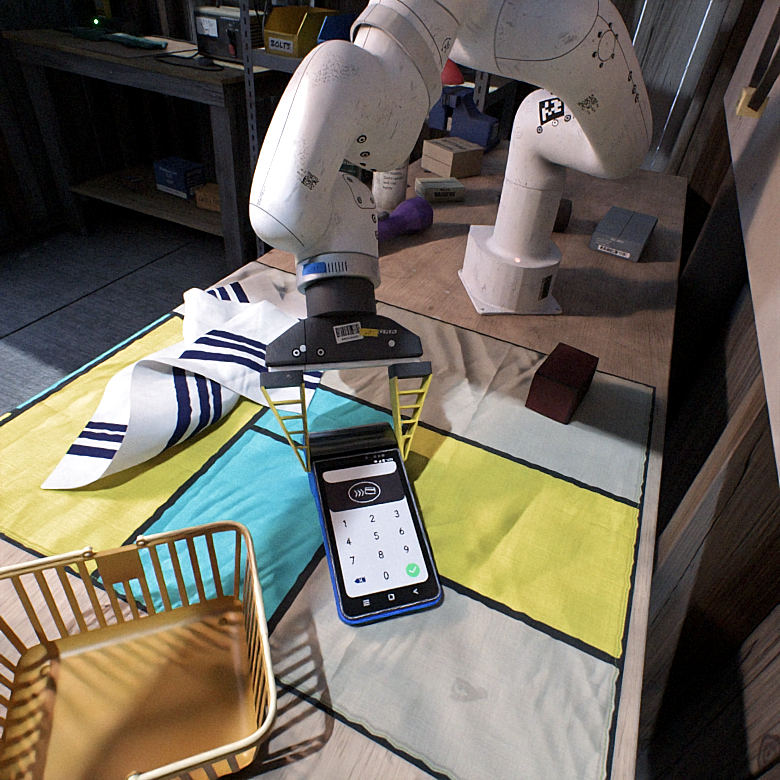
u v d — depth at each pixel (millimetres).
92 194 2580
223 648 390
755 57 861
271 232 456
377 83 434
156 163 2611
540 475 553
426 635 415
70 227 2774
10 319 2167
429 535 486
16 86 2476
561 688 393
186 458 530
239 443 552
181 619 401
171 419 523
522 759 356
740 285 901
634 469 573
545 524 506
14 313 2201
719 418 782
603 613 442
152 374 593
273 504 497
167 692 365
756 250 448
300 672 385
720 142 1319
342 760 348
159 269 2579
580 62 465
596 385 682
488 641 415
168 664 379
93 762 333
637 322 816
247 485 511
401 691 382
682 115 1941
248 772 339
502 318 789
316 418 590
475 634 419
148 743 343
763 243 434
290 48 1917
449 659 402
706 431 825
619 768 358
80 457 518
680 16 1805
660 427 631
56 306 2266
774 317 348
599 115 523
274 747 350
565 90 490
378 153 476
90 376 609
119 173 2813
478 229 844
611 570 474
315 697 373
